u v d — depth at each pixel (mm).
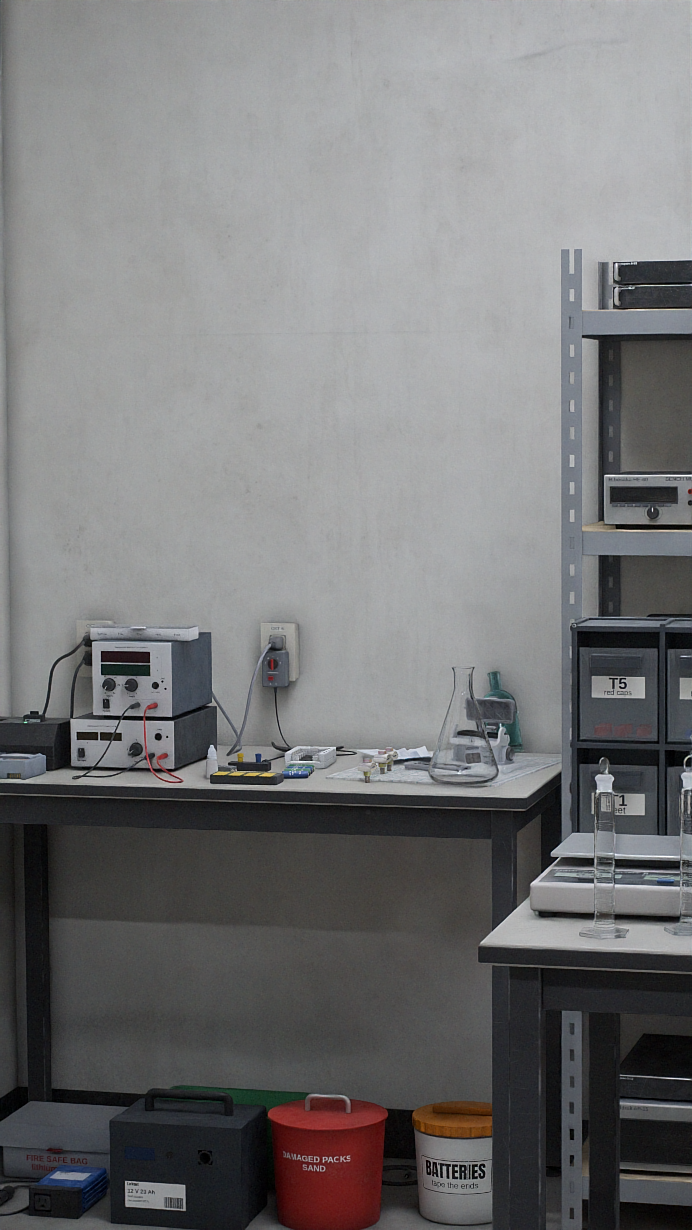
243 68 5499
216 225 5539
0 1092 5695
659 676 3774
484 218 5399
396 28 5415
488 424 5429
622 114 5315
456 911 5521
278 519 5553
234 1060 5665
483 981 5518
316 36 5457
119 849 5694
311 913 5599
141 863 5684
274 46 5480
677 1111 4996
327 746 5563
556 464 5400
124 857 5692
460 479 5451
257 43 5488
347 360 5491
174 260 5566
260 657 5417
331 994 5601
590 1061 3885
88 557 5662
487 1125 5101
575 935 3304
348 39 5441
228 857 5635
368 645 5525
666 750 3797
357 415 5495
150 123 5557
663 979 3252
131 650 5194
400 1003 5566
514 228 5386
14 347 5668
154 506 5617
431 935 5538
